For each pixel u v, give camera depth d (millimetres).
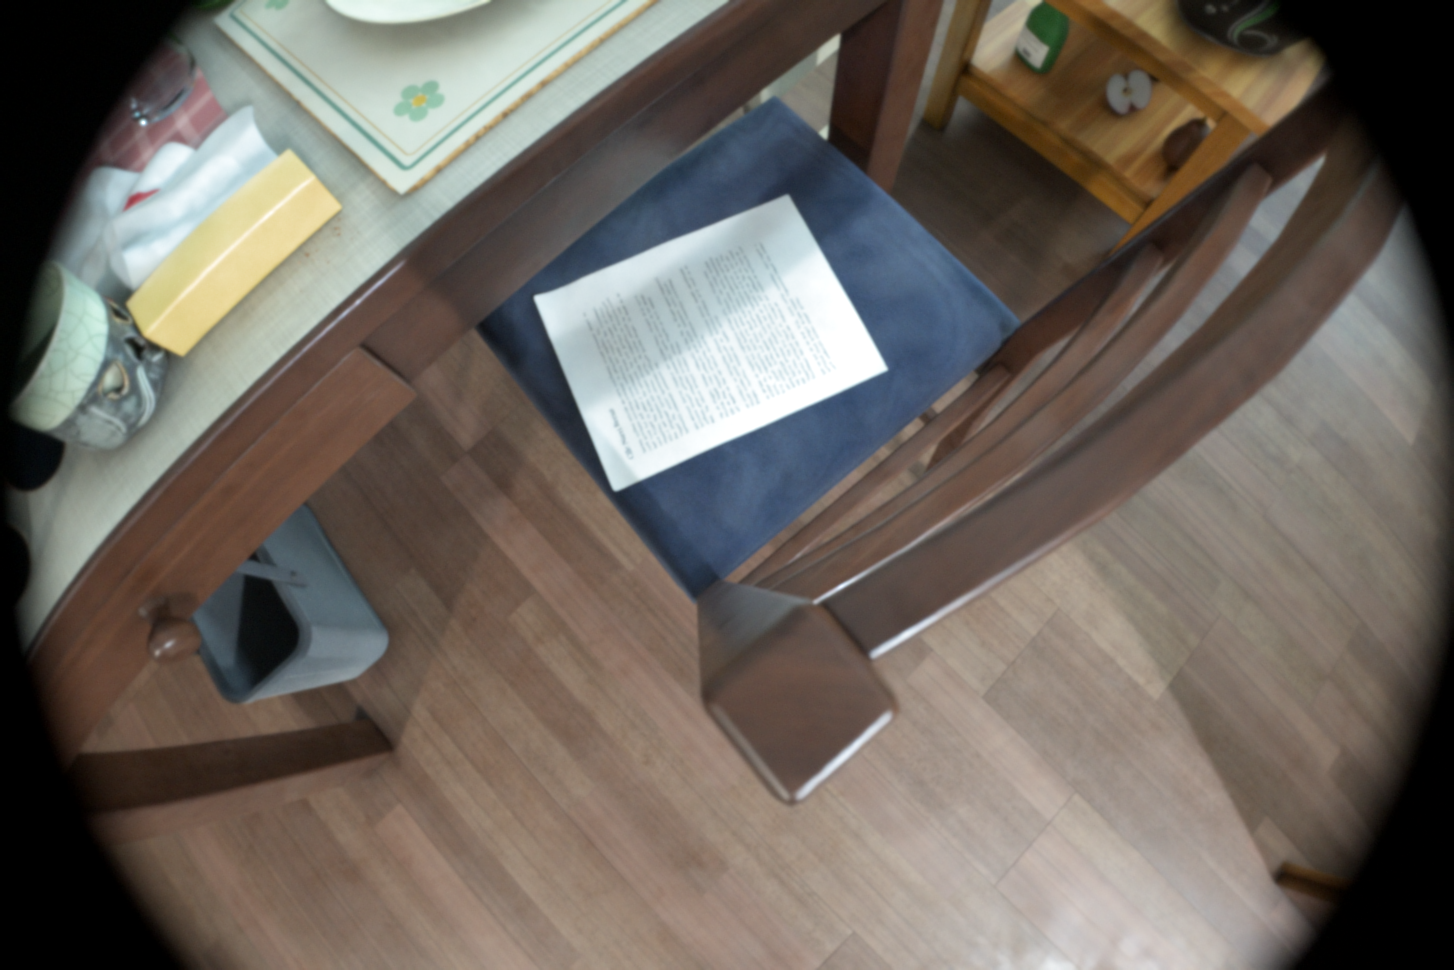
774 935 887
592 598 1014
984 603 993
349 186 335
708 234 634
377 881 916
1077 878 889
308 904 908
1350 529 997
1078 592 992
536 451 1076
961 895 891
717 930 891
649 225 637
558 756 958
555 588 1019
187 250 292
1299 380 1066
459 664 995
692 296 617
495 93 342
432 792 948
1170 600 983
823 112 1228
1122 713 945
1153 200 993
